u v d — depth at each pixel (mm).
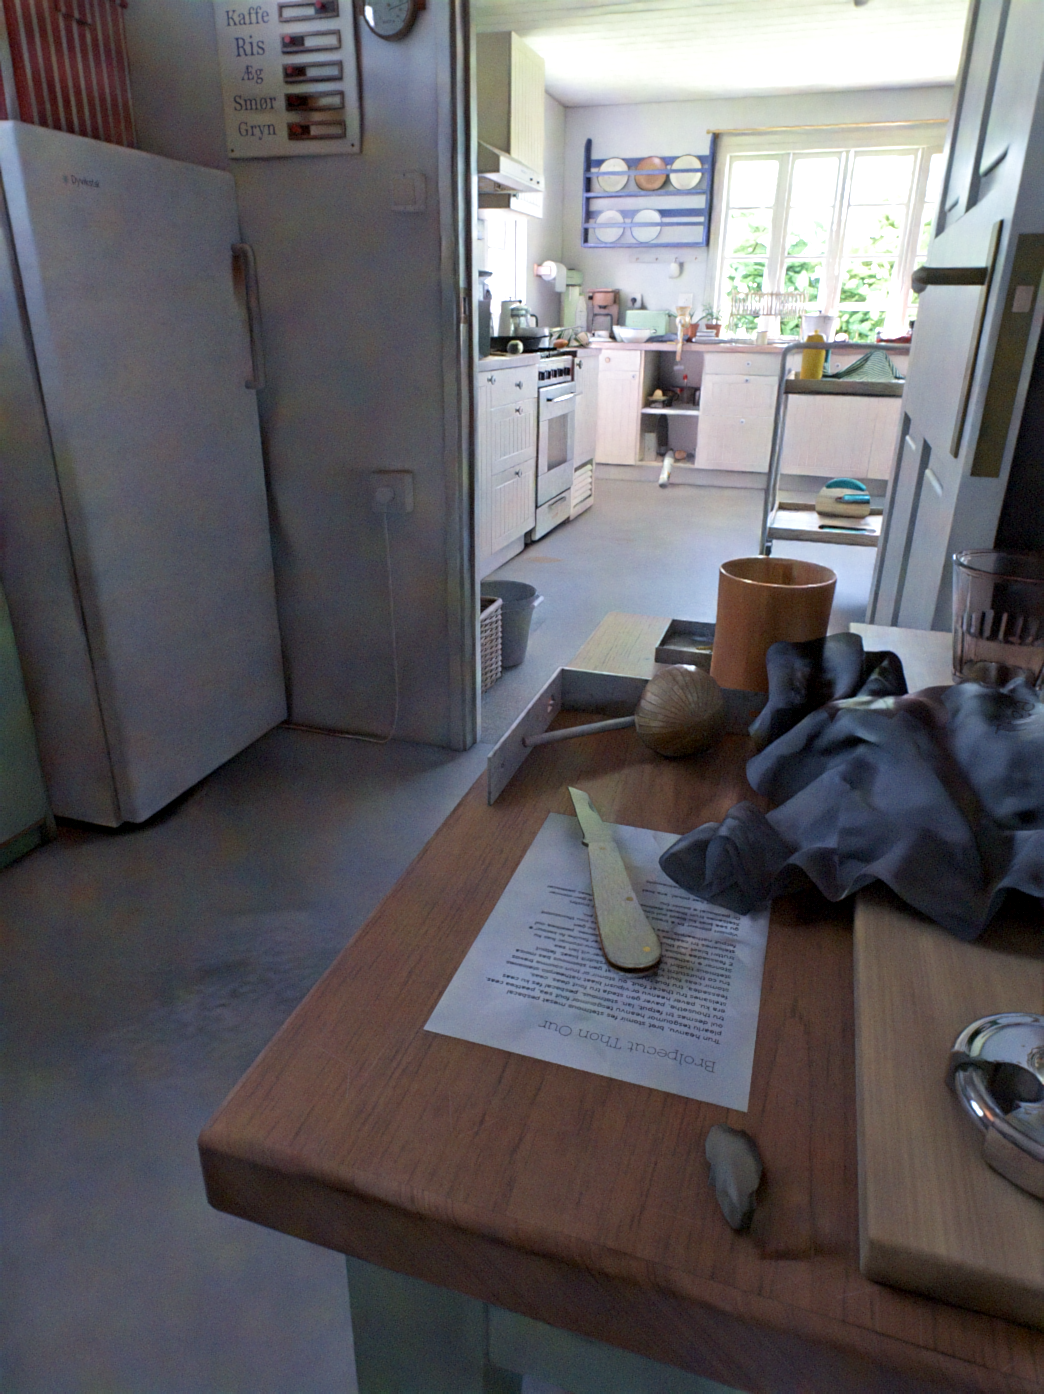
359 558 2092
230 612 1957
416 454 1954
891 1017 341
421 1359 377
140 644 1702
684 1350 272
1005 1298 252
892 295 5556
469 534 2022
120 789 1749
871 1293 263
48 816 1776
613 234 5847
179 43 1794
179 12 1773
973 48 1291
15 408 1495
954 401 943
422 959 396
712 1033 356
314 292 1894
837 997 377
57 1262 1005
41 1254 1013
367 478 2012
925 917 398
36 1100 1210
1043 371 1213
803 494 5453
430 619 2092
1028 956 375
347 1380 897
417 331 1855
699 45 4369
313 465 2042
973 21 1319
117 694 1666
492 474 3418
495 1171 298
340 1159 302
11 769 1654
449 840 486
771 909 432
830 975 389
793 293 5346
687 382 6008
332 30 1677
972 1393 243
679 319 5298
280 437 2042
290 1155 304
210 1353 919
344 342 1913
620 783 547
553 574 3700
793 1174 299
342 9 1666
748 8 3840
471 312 1849
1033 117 723
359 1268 368
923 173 5217
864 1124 298
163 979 1431
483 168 3562
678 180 5624
